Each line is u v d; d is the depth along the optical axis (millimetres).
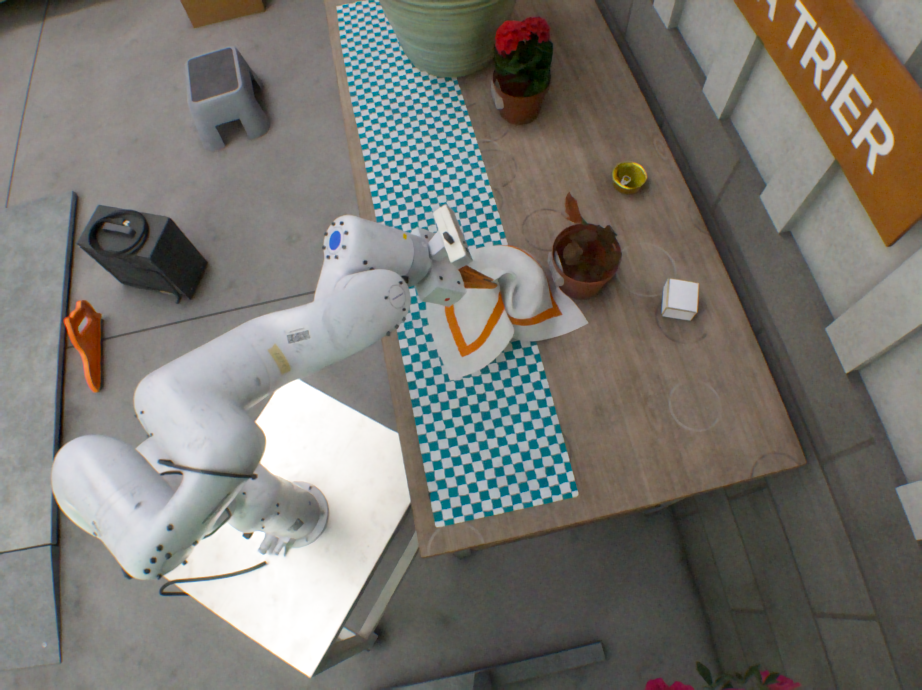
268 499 848
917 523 725
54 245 2190
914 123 594
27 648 1653
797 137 854
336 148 2331
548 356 1041
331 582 1075
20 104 2594
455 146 1235
